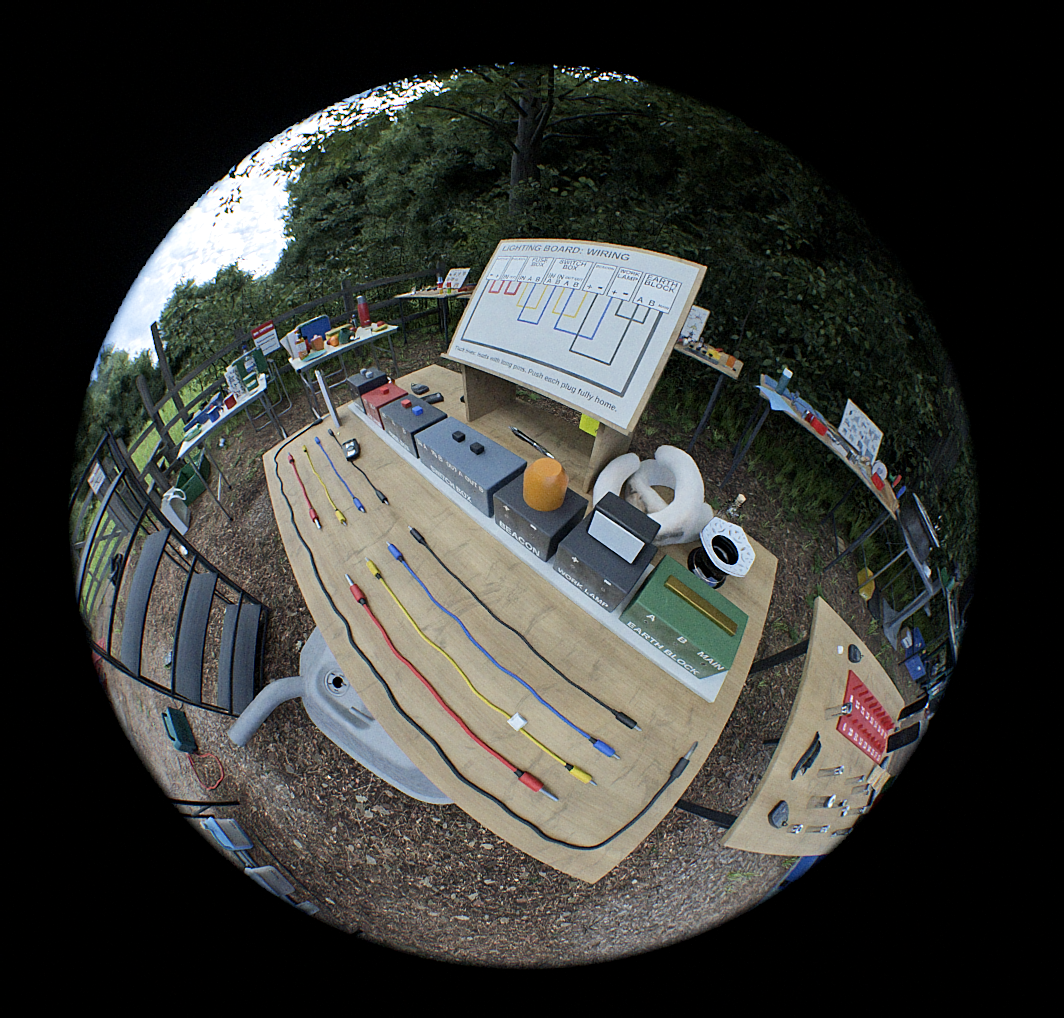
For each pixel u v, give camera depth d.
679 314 0.290
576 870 0.136
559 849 0.164
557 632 0.360
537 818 0.198
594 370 0.379
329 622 0.340
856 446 0.957
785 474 1.828
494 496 0.401
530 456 0.583
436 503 0.493
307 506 0.476
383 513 0.474
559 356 0.405
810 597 1.108
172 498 1.021
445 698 0.296
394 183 3.844
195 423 0.872
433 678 0.311
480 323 0.479
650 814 0.188
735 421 2.187
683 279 0.268
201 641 0.475
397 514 0.474
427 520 0.469
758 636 0.340
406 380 0.826
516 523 0.401
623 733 0.271
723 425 2.179
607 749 0.250
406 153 2.735
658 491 0.537
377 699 0.283
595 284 0.344
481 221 2.842
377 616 0.357
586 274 0.346
